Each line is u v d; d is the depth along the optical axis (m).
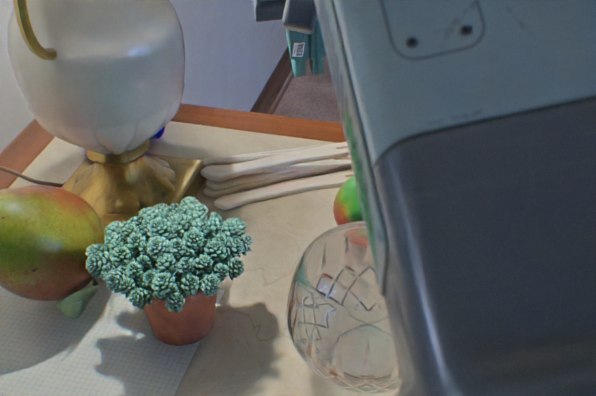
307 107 2.223
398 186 0.218
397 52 0.228
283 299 0.815
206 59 1.728
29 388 0.737
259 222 0.910
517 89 0.222
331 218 0.913
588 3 0.229
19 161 1.011
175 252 0.716
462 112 0.221
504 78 0.223
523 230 0.209
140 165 0.897
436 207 0.213
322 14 0.280
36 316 0.805
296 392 0.725
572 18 0.228
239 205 0.931
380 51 0.229
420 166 0.217
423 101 0.223
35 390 0.735
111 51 0.754
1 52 1.044
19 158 1.016
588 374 0.188
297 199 0.941
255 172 0.953
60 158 1.014
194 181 0.940
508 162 0.216
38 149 1.031
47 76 0.763
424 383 0.206
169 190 0.909
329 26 0.261
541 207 0.211
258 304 0.811
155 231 0.742
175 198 0.903
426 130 0.220
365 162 0.230
